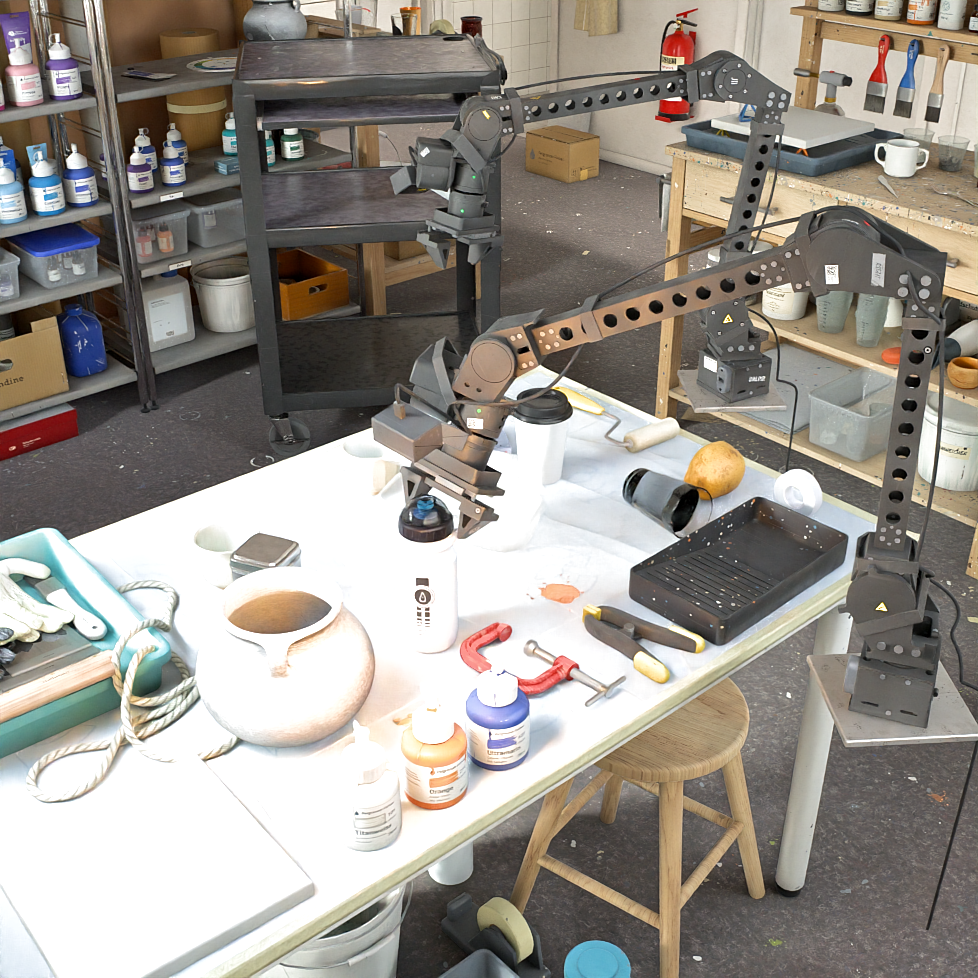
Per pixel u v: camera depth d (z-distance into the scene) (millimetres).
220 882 1187
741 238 2045
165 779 1312
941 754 2439
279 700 1291
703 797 2339
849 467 3167
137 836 1239
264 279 3246
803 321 3235
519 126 1878
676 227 3341
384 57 3259
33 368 3503
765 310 3264
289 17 3748
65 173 3401
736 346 2114
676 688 1475
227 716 1312
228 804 1280
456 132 1870
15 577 1669
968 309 3223
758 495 1883
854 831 2258
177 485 3388
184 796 1290
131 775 1345
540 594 1652
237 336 3962
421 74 3051
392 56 3271
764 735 2493
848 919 2079
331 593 1366
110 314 4349
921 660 1380
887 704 1400
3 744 1357
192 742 1394
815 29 3401
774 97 1908
